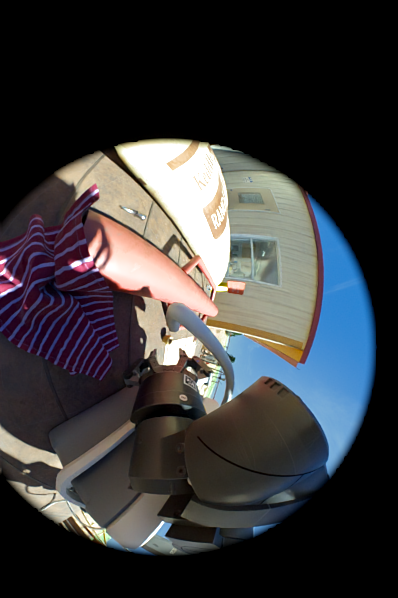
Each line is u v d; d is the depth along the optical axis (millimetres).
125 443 115
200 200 105
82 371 142
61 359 105
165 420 68
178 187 76
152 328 277
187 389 92
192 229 199
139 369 179
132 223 127
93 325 146
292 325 1071
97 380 173
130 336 219
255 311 1388
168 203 121
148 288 143
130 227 129
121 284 111
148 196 109
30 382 74
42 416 84
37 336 75
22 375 64
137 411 78
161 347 336
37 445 63
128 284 117
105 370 175
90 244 52
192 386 101
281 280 1014
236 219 1043
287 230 593
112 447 93
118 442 101
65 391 121
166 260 134
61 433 92
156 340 305
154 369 148
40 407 83
